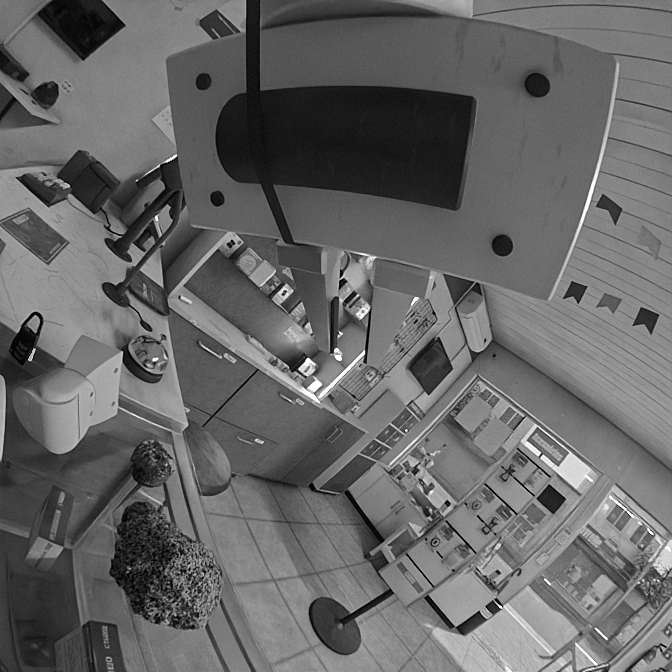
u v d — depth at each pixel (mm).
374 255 93
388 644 1308
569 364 2471
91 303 442
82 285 452
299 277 127
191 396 1405
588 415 2551
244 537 1501
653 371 1427
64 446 193
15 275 289
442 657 1390
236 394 1545
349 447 2533
